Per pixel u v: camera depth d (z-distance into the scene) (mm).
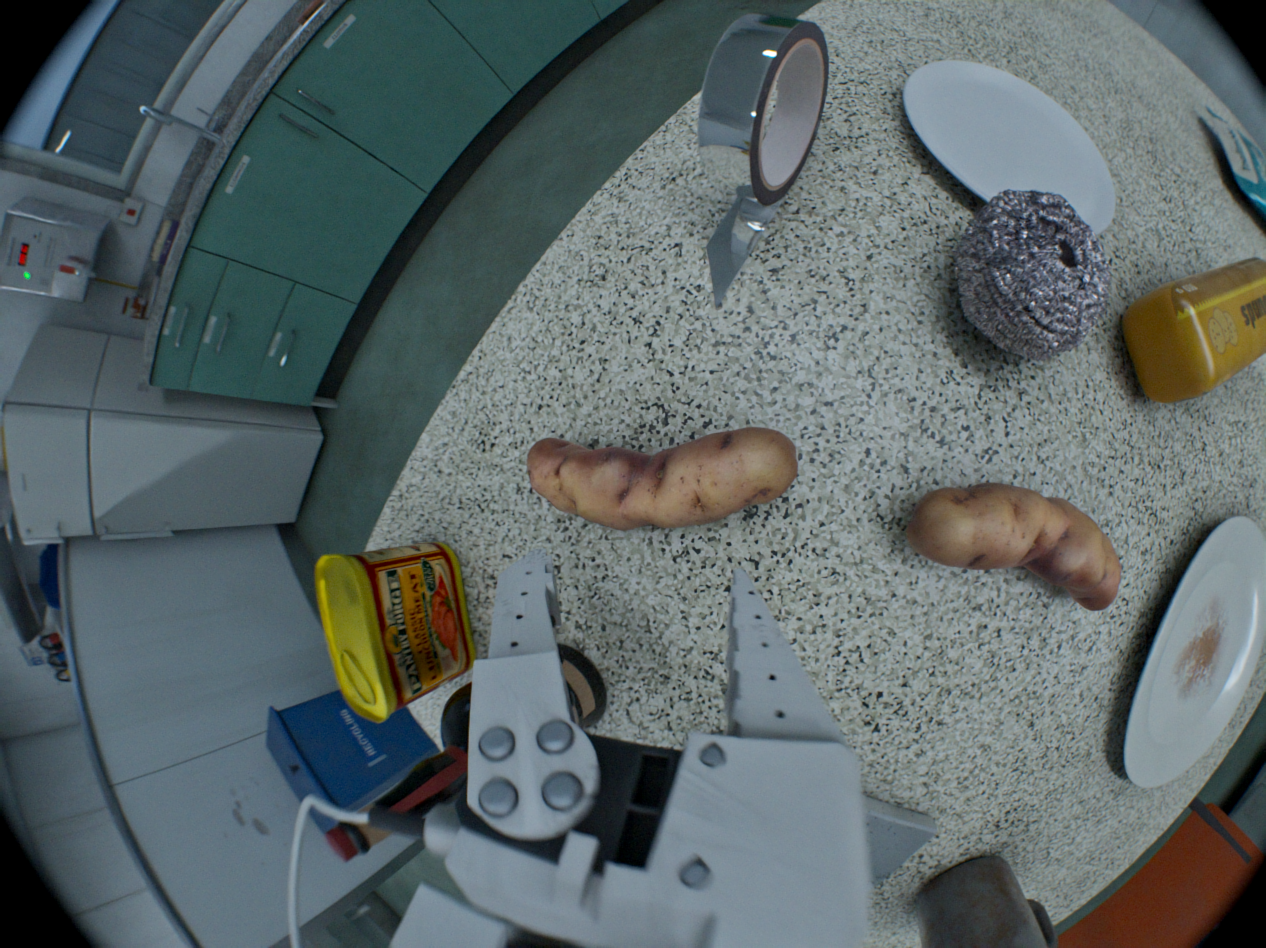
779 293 188
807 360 184
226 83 437
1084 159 107
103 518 569
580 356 223
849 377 177
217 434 945
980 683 149
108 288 496
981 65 120
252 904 315
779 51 93
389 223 1081
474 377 248
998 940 61
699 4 937
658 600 206
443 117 913
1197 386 68
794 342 186
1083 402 132
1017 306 110
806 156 175
